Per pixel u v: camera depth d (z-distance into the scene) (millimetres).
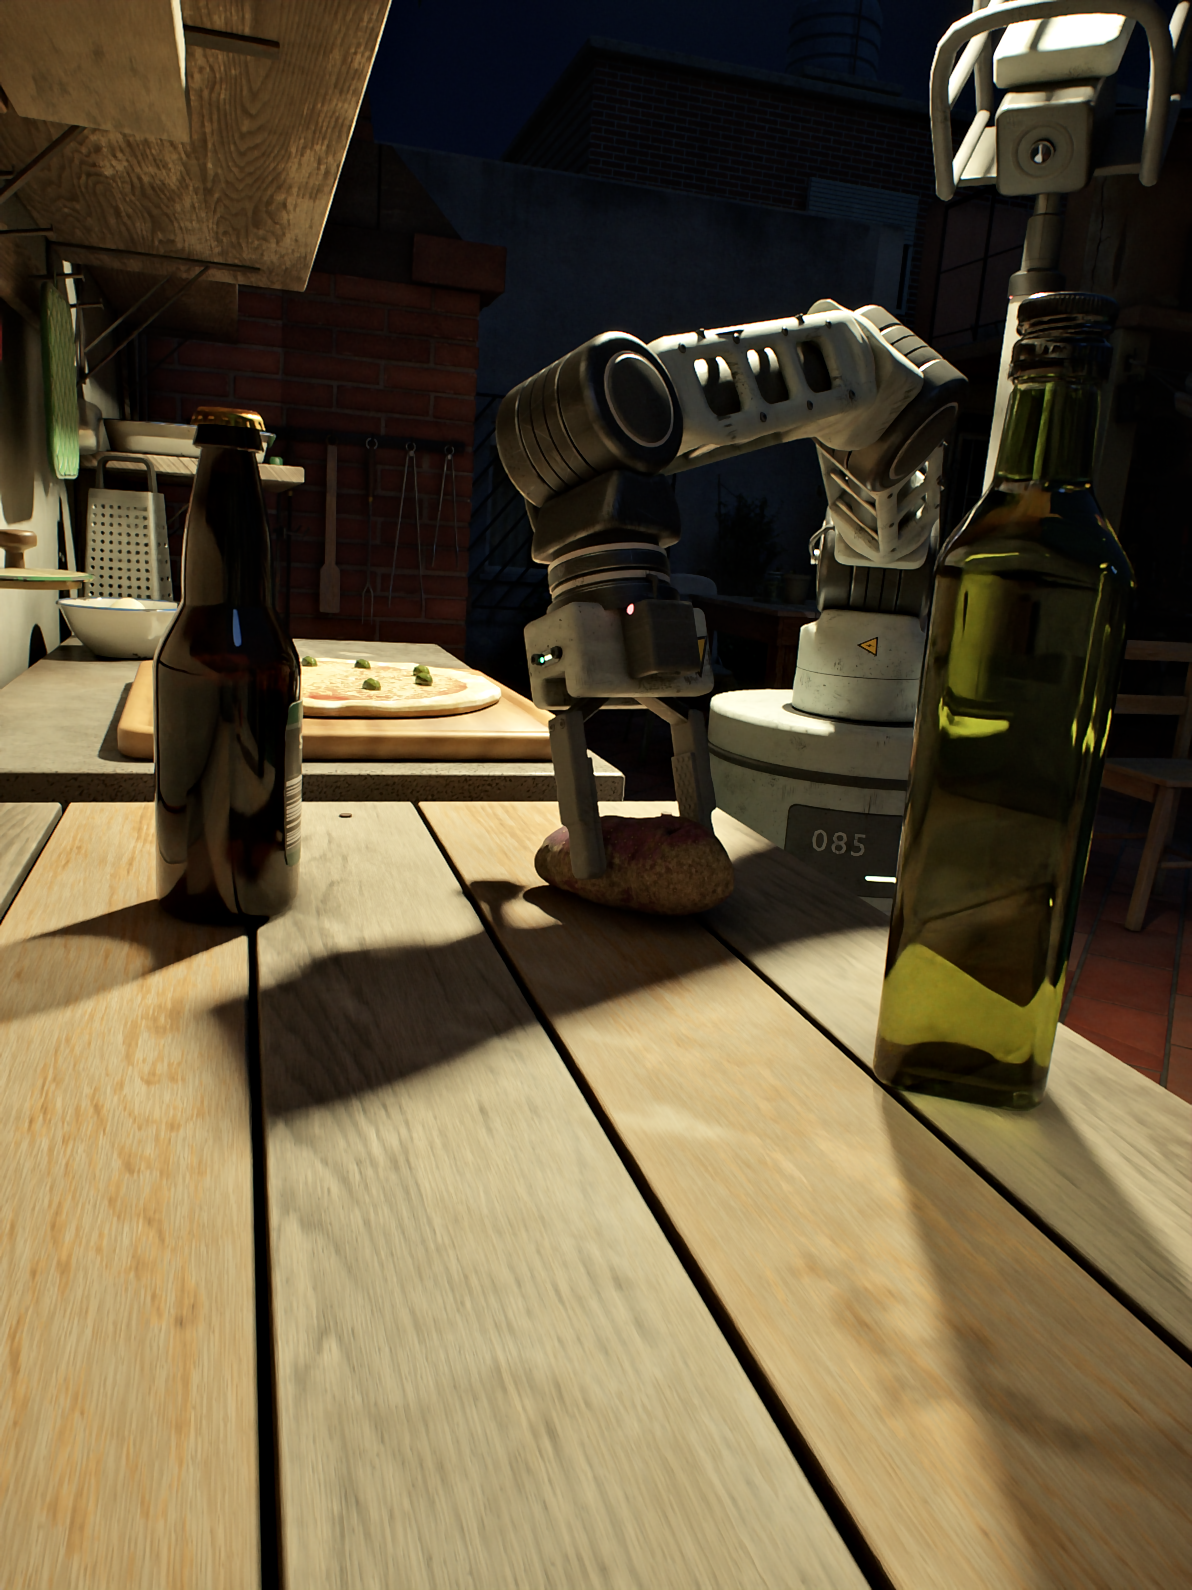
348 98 847
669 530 590
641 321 7765
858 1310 291
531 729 918
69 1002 437
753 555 8163
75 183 1128
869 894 1221
